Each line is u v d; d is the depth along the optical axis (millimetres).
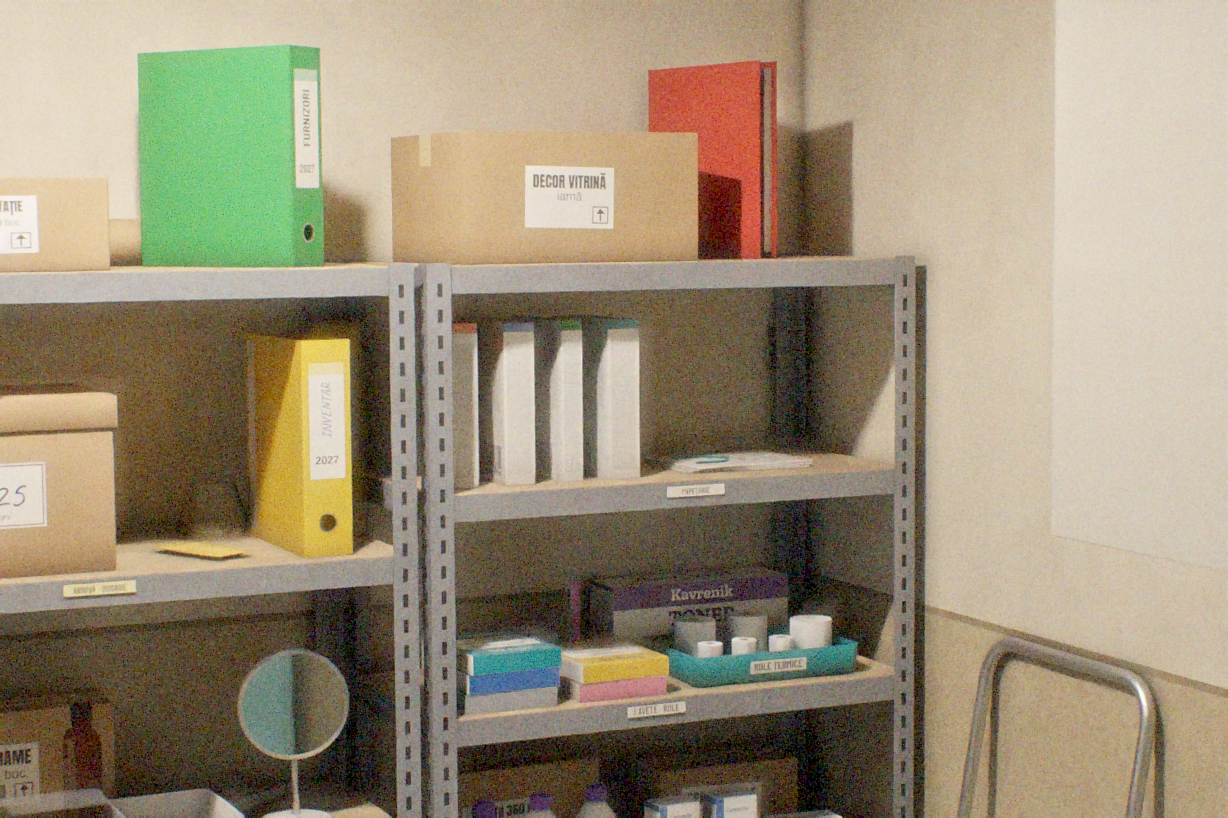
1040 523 3435
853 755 3975
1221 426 2558
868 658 3915
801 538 4048
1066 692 3392
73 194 3132
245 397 3660
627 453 3559
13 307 3498
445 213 3452
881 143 3808
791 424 4052
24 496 3153
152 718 3634
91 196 3142
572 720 3478
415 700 3366
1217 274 2553
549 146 3444
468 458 3449
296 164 3265
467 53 3775
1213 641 3079
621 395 3547
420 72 3743
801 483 3615
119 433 3580
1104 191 2736
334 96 3685
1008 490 3509
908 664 3719
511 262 3429
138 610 3612
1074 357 2804
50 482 3167
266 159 3277
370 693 3656
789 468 3687
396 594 3342
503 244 3421
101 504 3200
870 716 3916
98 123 3532
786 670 3667
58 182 3123
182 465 3625
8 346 3499
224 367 3642
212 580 3228
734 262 3537
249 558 3321
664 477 3573
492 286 3373
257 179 3288
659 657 3559
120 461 3584
